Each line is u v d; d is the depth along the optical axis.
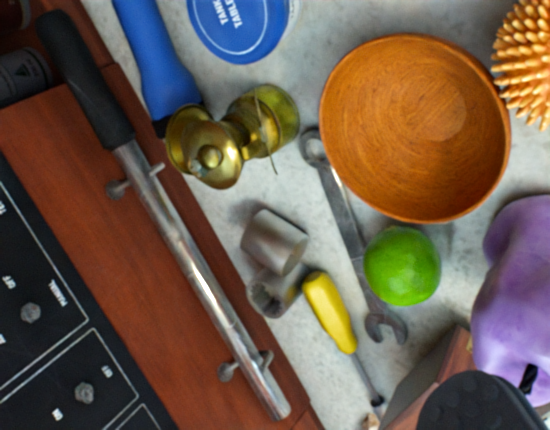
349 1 0.379
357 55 0.344
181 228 0.500
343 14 0.386
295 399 0.603
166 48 0.463
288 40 0.420
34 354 0.426
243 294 0.583
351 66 0.356
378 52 0.351
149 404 0.483
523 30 0.273
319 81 0.422
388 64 0.363
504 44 0.284
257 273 0.569
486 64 0.348
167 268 0.527
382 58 0.358
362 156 0.394
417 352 0.497
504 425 0.092
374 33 0.380
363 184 0.388
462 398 0.101
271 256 0.482
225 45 0.400
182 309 0.529
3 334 0.414
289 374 0.605
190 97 0.471
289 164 0.477
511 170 0.371
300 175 0.476
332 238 0.490
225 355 0.552
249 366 0.525
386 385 0.540
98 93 0.466
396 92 0.380
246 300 0.585
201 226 0.564
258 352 0.537
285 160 0.478
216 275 0.564
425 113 0.378
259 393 0.533
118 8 0.452
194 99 0.474
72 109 0.493
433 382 0.386
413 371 0.465
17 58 0.564
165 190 0.543
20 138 0.456
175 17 0.471
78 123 0.494
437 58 0.347
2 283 0.421
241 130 0.412
